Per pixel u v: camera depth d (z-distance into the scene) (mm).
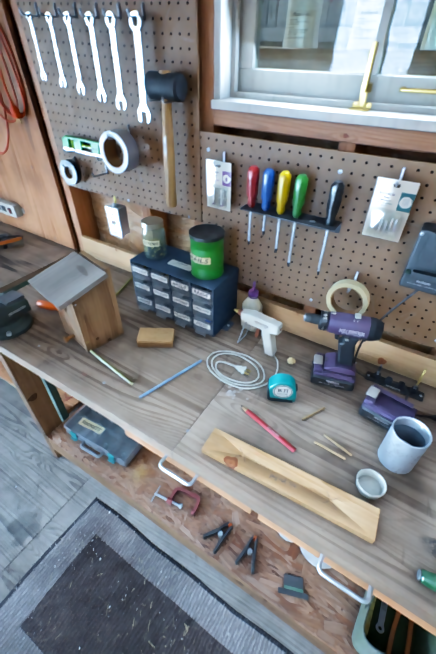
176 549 1453
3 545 1465
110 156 1049
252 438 839
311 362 1036
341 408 909
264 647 1229
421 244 739
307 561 1253
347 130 760
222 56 821
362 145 820
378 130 731
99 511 1560
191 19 785
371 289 902
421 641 1079
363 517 689
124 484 1455
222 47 810
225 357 1048
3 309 1077
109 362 1028
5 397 2044
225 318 1147
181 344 1090
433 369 938
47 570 1395
